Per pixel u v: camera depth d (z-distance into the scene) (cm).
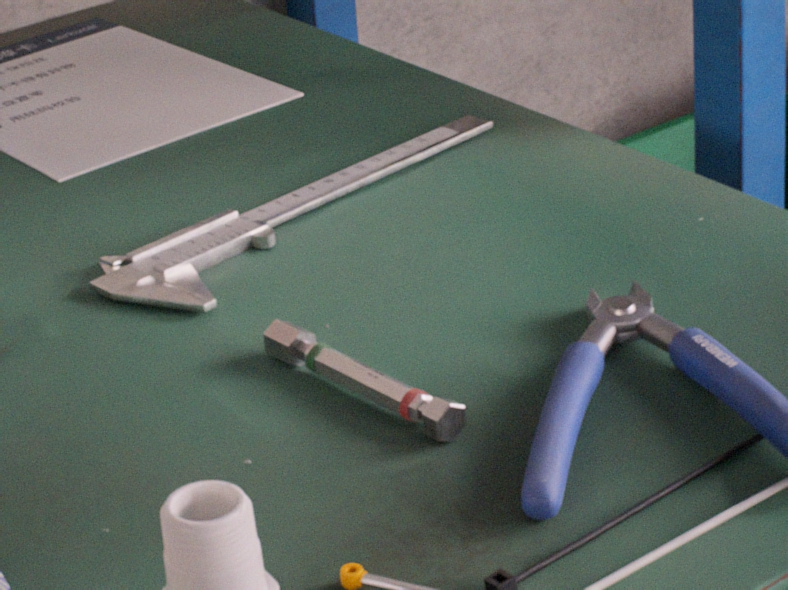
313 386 68.1
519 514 59.3
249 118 93.7
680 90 147.9
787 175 133.1
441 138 87.5
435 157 87.0
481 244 77.9
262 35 105.7
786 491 58.9
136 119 94.7
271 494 61.7
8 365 71.6
